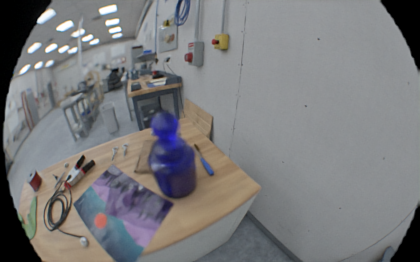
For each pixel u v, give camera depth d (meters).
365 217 0.225
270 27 0.425
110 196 0.262
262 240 0.865
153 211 0.259
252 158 0.824
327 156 0.412
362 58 0.175
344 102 0.302
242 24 0.531
